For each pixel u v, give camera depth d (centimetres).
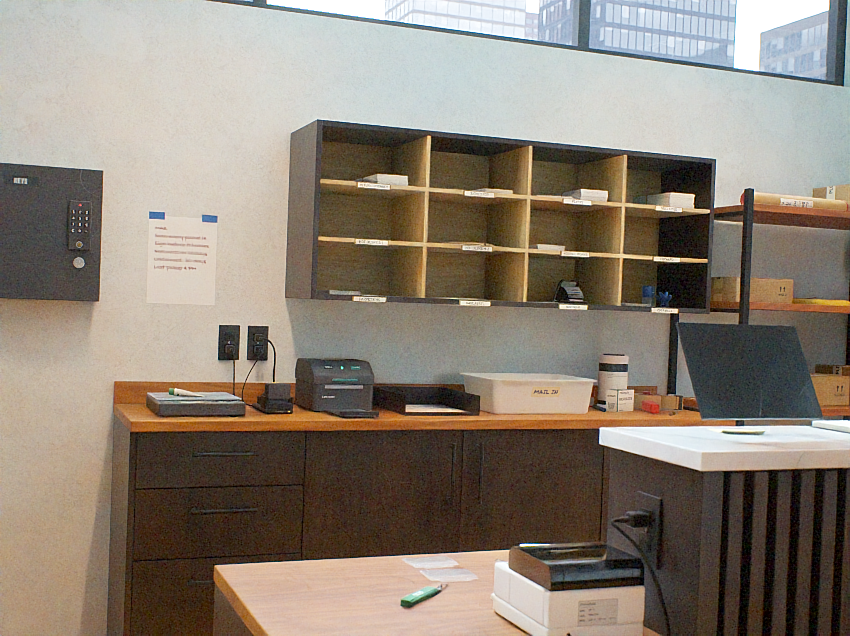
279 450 317.4
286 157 364.5
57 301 339.7
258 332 362.2
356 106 372.7
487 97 390.3
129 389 346.5
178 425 304.9
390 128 342.6
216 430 308.8
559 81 400.5
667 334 420.8
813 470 173.2
